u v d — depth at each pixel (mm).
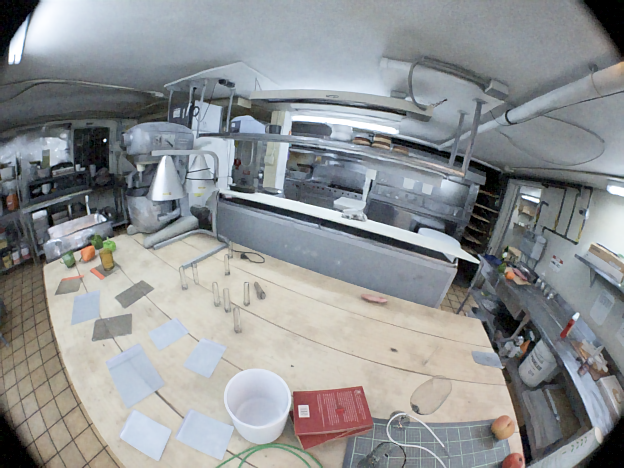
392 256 1120
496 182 2693
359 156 4448
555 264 1115
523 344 928
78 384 220
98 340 391
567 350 453
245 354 575
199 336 589
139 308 601
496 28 242
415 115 993
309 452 316
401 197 3328
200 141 1589
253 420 371
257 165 3689
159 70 919
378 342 707
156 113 2384
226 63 993
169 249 1056
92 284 589
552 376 585
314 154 5027
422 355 646
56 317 338
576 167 631
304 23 569
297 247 1332
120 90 1032
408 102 935
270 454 297
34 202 943
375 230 1155
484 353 620
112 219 2384
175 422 299
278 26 599
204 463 229
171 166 804
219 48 777
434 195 3093
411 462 271
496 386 449
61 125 1212
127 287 673
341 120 1868
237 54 874
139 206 937
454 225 3094
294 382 513
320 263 1306
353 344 689
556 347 512
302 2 428
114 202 2667
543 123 554
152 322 569
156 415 292
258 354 586
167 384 390
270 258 1200
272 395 416
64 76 383
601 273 392
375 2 371
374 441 346
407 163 1224
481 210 3185
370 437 358
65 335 314
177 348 515
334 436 329
